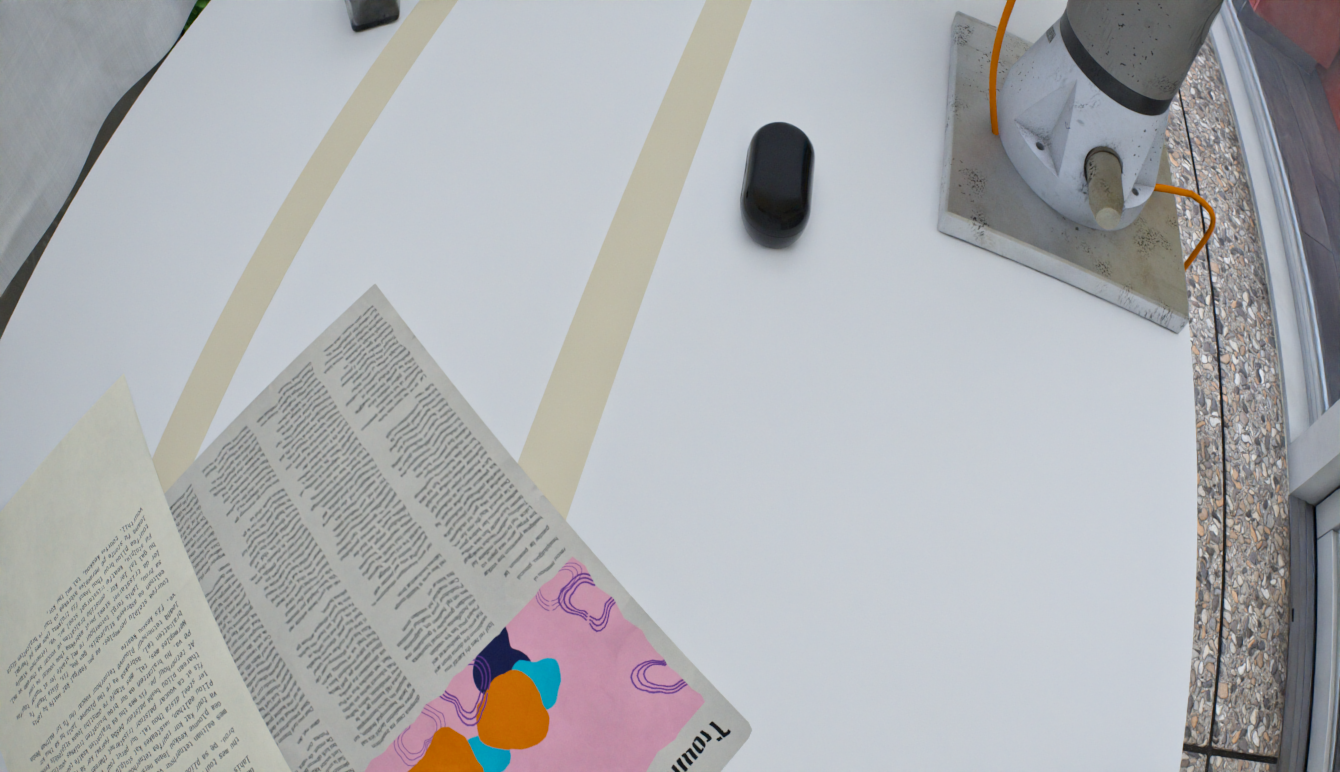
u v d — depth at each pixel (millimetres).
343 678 324
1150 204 463
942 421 401
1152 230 452
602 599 352
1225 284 1377
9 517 333
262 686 317
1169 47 342
